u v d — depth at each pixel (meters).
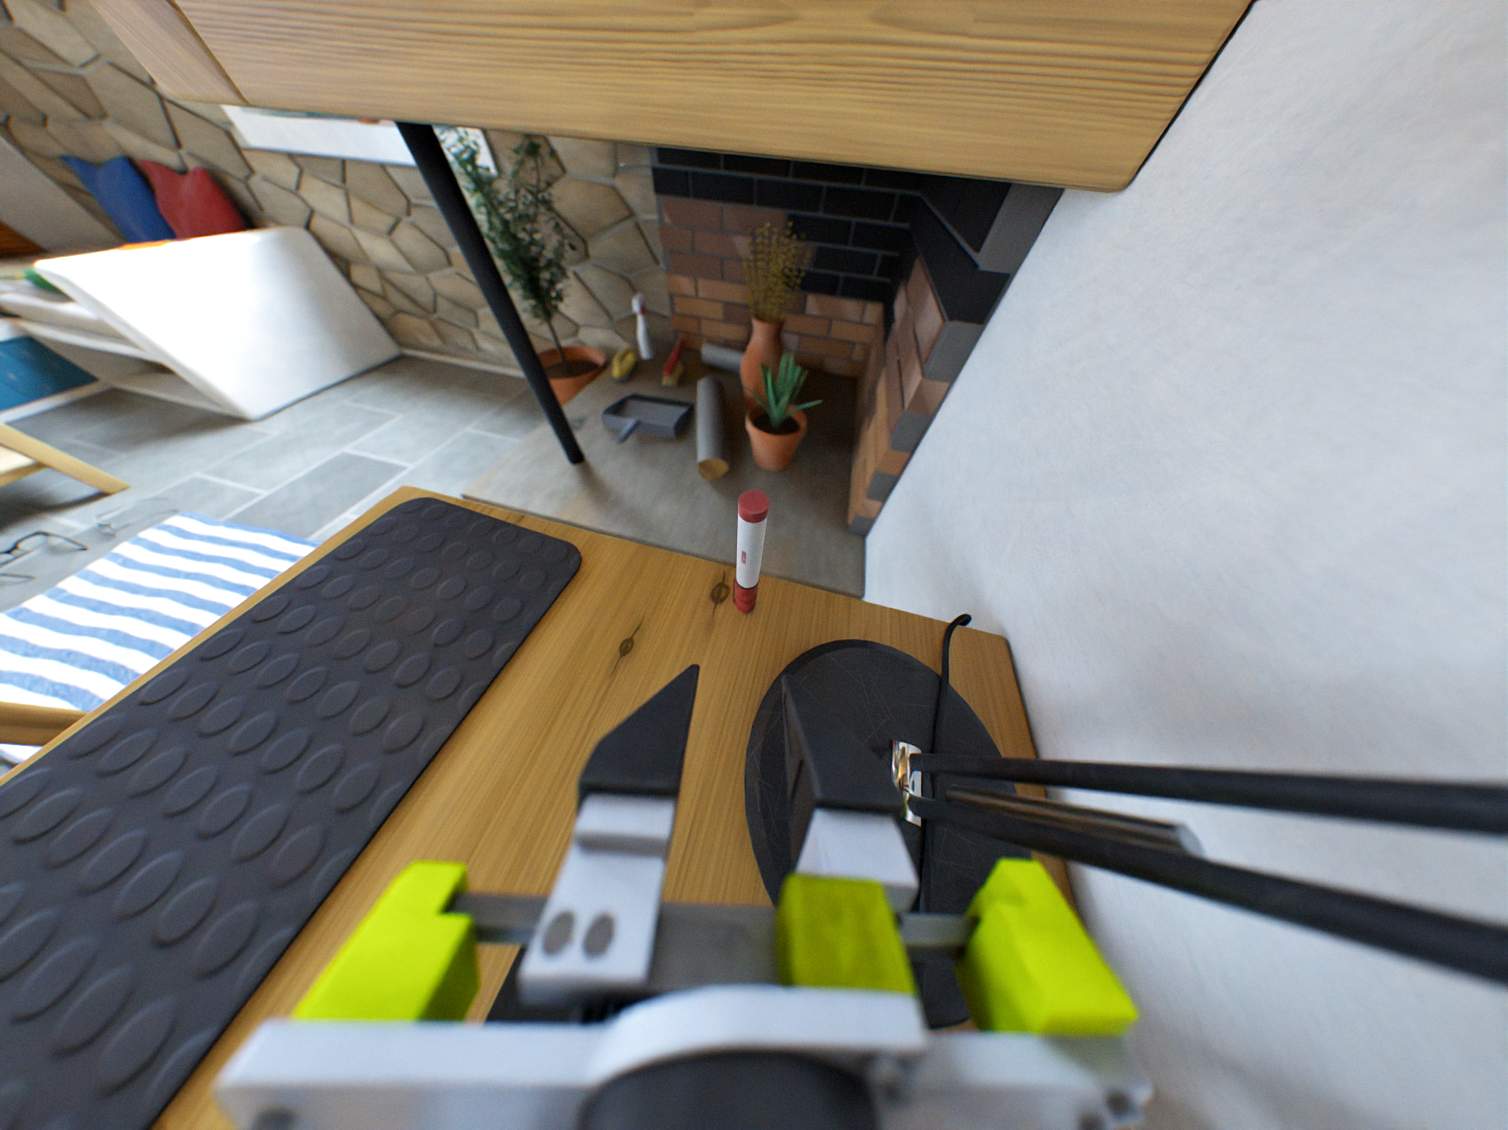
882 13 0.221
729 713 0.224
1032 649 0.246
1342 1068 0.099
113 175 1.478
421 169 0.474
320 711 0.208
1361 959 0.100
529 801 0.190
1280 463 0.140
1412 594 0.105
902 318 0.751
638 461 0.950
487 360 1.890
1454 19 0.121
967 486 0.392
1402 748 0.101
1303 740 0.119
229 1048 0.136
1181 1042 0.131
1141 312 0.219
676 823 0.187
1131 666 0.178
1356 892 0.058
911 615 0.279
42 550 1.040
